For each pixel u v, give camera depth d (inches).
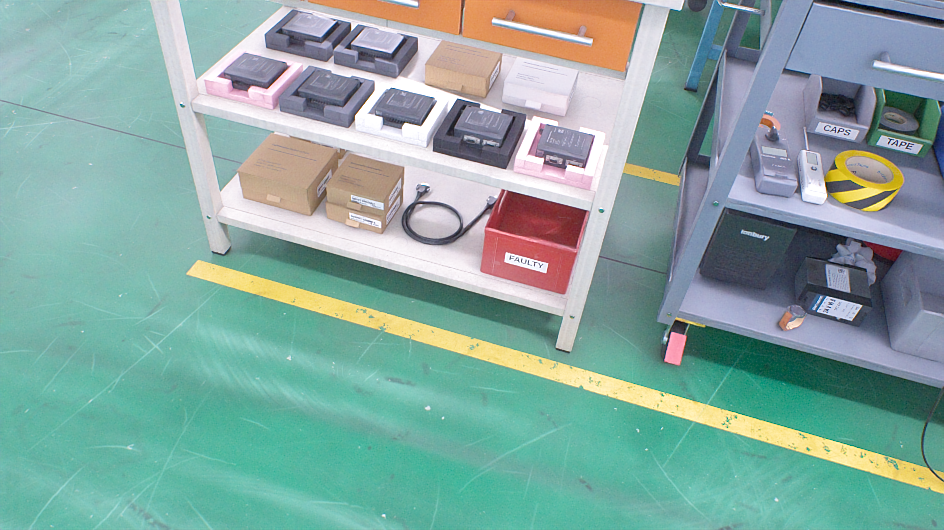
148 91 84.22
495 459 53.47
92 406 53.82
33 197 69.59
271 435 53.33
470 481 52.02
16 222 66.97
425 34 45.82
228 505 49.22
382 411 55.62
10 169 72.24
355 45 59.47
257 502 49.55
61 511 47.99
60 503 48.37
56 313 59.77
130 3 99.14
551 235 64.03
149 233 67.42
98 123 78.95
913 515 53.15
